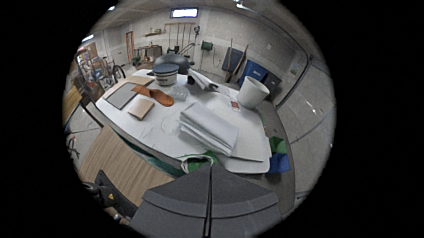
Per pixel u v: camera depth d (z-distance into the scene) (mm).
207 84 402
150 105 332
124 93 365
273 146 815
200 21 1437
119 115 277
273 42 1191
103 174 79
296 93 1185
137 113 289
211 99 468
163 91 446
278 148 929
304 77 820
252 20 974
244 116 424
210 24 1470
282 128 1510
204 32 1715
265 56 1664
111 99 311
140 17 1141
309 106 727
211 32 1674
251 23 1066
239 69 2355
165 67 444
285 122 1514
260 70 1605
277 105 1960
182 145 266
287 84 1584
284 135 1344
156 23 1496
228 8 877
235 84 2520
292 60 1176
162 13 1189
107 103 298
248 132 336
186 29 1704
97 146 125
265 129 1292
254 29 1179
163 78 421
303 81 882
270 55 1554
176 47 2211
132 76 500
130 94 368
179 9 1134
